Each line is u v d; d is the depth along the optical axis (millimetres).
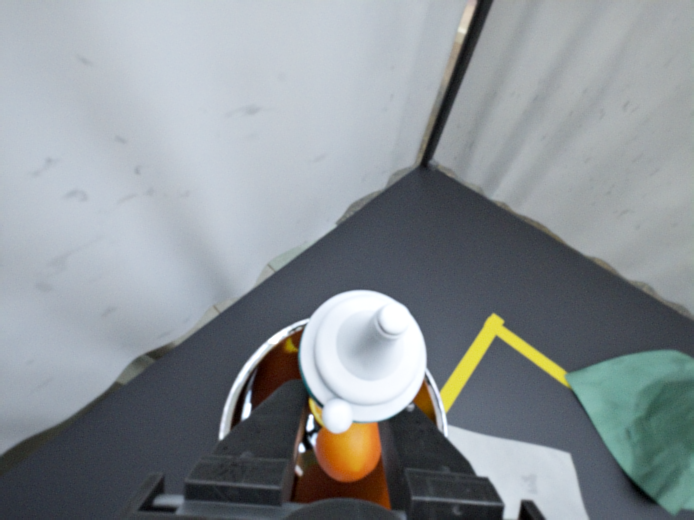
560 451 379
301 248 1447
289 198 426
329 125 377
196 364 401
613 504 354
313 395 108
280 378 370
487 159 620
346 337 98
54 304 267
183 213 297
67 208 220
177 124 235
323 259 518
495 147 595
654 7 360
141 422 358
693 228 452
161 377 388
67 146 204
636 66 395
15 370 268
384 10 343
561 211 579
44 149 193
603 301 522
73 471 326
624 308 518
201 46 227
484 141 595
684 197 444
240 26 239
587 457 380
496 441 380
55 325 283
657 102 409
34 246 220
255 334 432
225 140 293
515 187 612
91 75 186
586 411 413
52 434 541
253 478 103
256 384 340
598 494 359
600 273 558
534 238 595
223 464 108
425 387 339
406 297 490
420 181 663
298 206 450
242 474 104
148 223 286
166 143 238
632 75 403
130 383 380
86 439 343
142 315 342
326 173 436
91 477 325
